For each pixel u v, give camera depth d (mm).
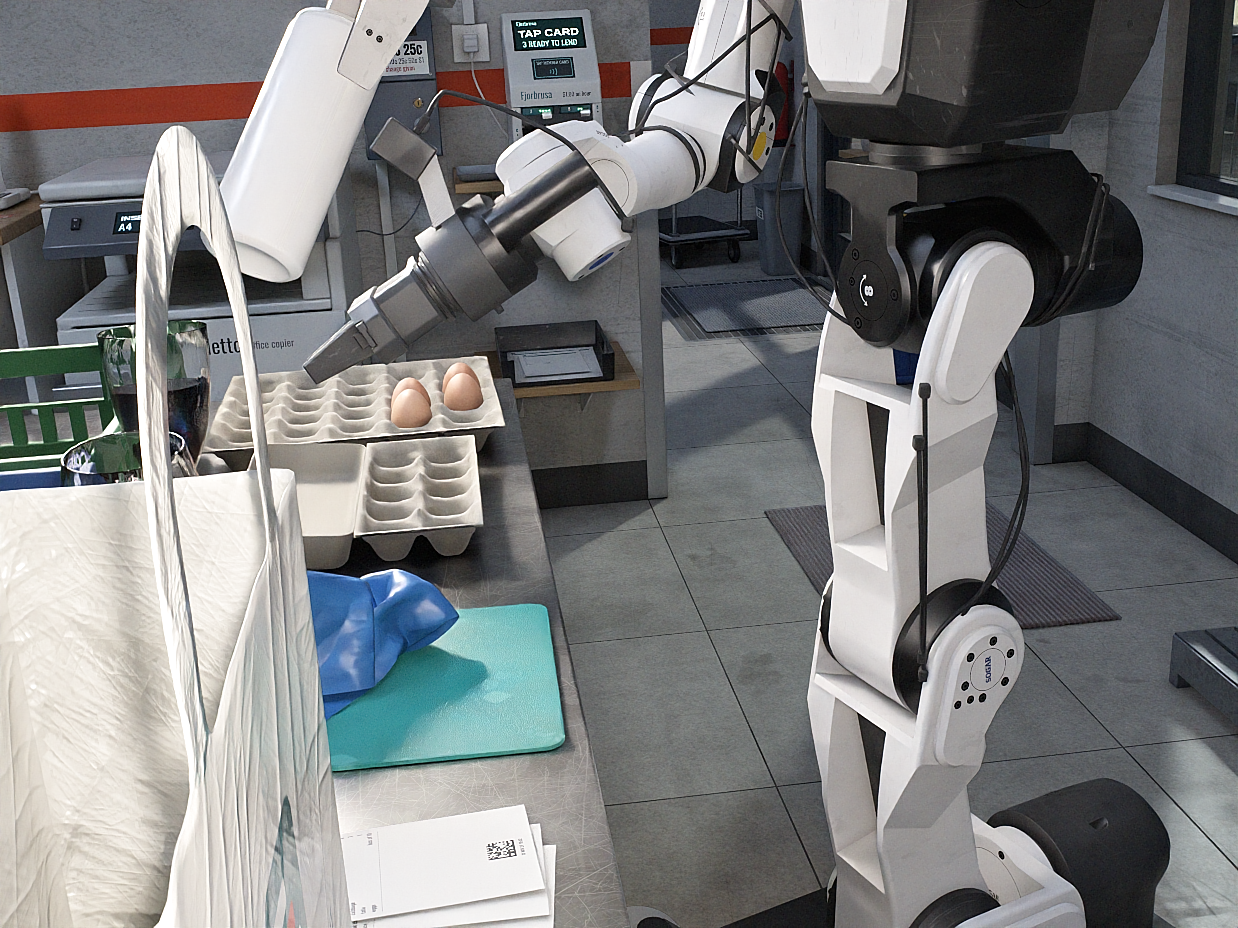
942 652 1249
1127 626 2742
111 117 3108
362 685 904
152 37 3068
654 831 2141
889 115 1131
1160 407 3281
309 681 523
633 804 2216
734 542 3260
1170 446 3250
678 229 6712
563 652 966
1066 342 3583
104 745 550
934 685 1256
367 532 1147
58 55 3054
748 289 6026
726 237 6582
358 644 903
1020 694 2500
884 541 1317
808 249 6384
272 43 3104
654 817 2178
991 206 1256
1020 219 1236
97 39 3054
